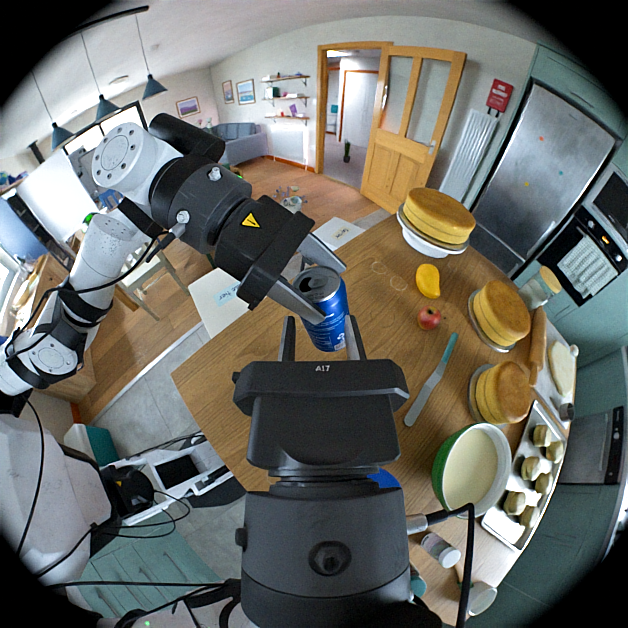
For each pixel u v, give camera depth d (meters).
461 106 0.893
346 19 0.624
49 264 1.008
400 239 0.636
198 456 0.501
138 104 1.779
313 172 2.891
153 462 0.377
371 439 0.091
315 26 0.812
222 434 0.350
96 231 0.127
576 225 0.531
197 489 0.679
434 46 0.539
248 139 2.721
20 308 0.650
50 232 1.009
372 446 0.088
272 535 0.051
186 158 0.125
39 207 0.738
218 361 0.426
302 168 2.984
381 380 0.114
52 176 0.690
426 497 0.280
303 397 0.110
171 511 0.796
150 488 0.336
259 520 0.058
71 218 1.168
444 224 0.460
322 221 2.128
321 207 2.284
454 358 0.428
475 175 1.303
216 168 0.132
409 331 0.465
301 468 0.078
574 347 0.369
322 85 1.575
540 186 0.614
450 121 1.085
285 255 0.171
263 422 0.099
